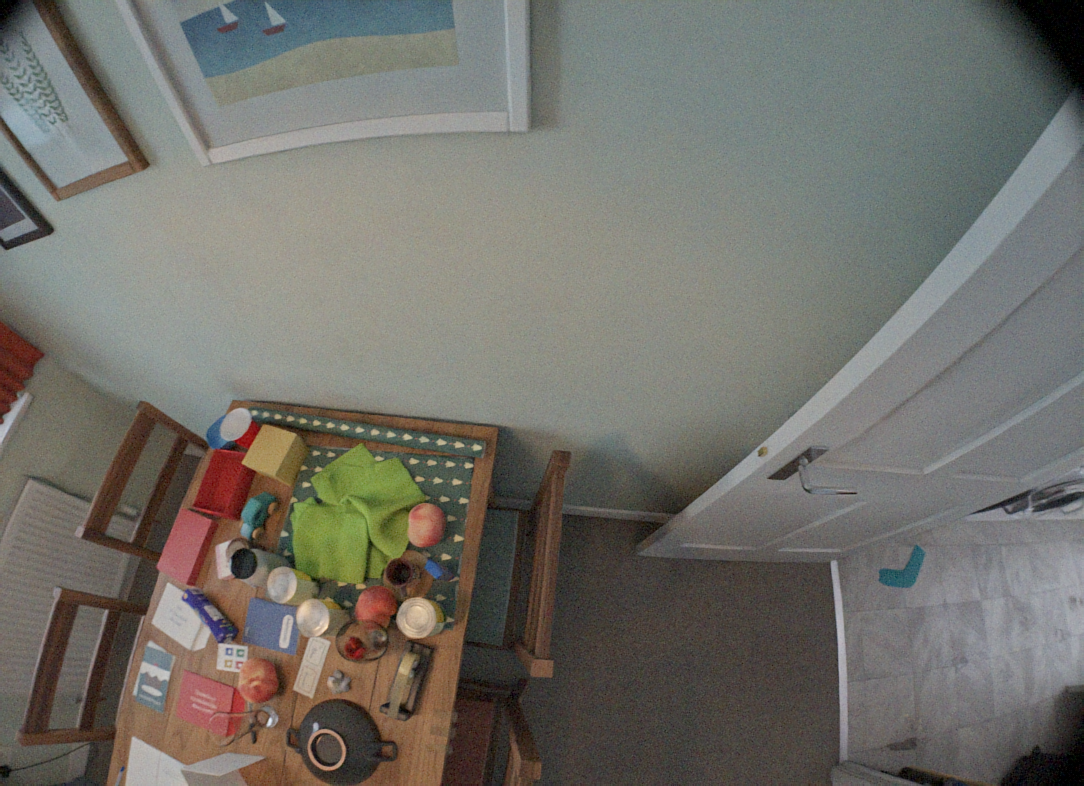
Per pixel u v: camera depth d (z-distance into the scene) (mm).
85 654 1063
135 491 1484
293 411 1009
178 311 711
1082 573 1148
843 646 1241
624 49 281
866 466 616
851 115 274
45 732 458
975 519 1396
